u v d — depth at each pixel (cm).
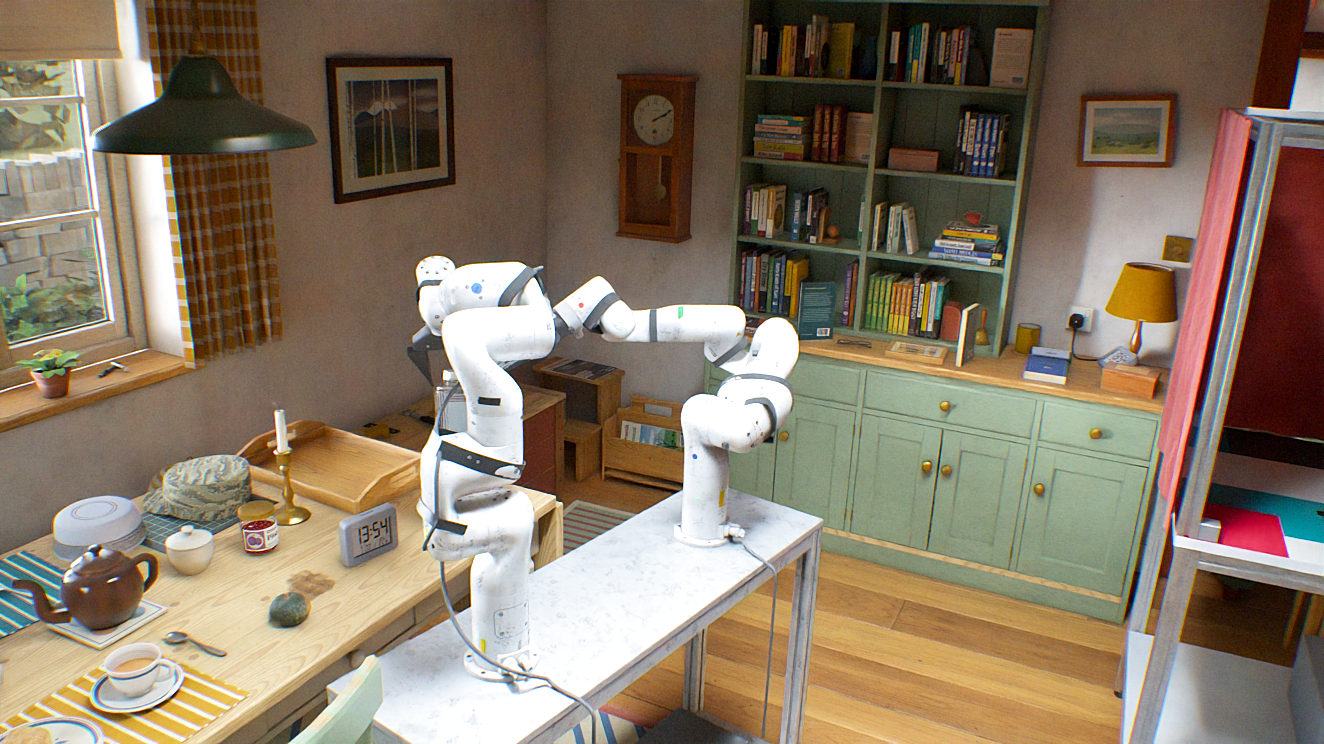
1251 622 327.2
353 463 247.9
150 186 271.3
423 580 196.5
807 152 363.7
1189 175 318.7
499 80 391.6
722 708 278.9
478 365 144.1
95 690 155.4
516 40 397.0
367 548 203.0
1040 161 339.2
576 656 166.3
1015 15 329.1
